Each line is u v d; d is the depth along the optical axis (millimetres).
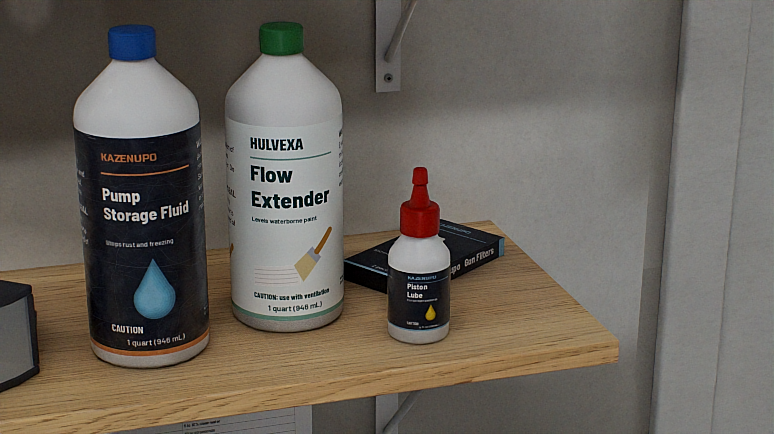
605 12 1225
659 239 1323
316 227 1004
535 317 1058
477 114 1222
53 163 1127
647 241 1319
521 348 1006
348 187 1210
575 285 1312
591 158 1271
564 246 1294
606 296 1327
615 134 1270
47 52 1095
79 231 1153
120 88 915
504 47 1207
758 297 1381
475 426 1334
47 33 1090
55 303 1080
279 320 1022
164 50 1122
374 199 1221
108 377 961
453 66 1200
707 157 1288
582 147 1264
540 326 1042
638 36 1242
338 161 1008
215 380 957
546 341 1018
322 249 1014
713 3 1235
